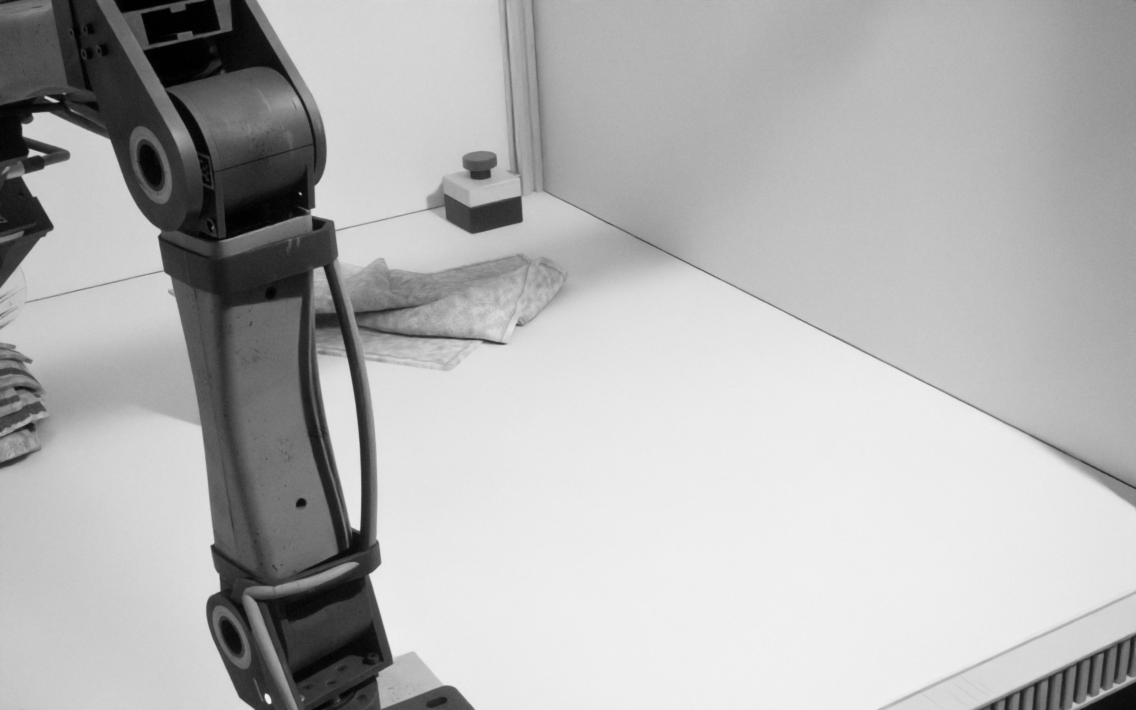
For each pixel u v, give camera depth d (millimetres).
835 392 1349
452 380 1412
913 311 1347
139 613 1087
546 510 1189
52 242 1637
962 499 1172
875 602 1053
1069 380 1205
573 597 1077
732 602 1061
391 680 978
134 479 1269
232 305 746
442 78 1807
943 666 984
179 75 772
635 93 1655
